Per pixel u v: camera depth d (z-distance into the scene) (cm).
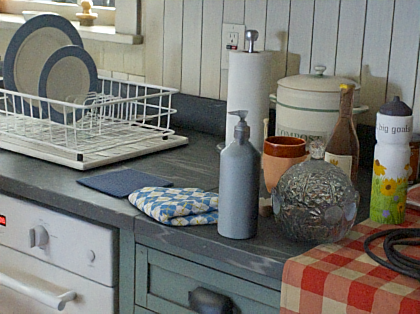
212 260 129.1
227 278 127.8
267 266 117.6
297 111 155.9
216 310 127.7
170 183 152.4
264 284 123.1
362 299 107.3
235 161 121.2
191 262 132.2
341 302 109.5
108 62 220.5
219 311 127.5
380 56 167.0
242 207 123.1
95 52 223.0
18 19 243.9
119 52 217.0
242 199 122.7
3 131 177.2
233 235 124.4
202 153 178.9
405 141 130.6
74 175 157.3
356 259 117.9
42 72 177.0
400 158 131.0
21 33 180.0
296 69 180.8
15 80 182.3
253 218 124.6
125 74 215.7
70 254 150.0
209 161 172.1
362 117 172.4
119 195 143.7
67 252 150.4
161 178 155.0
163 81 207.4
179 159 172.8
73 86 187.5
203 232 127.4
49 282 156.4
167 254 135.5
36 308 160.8
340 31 171.9
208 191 149.9
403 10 161.9
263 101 175.4
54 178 154.7
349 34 170.7
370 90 170.0
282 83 158.8
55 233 151.7
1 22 240.2
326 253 119.9
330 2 172.1
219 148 179.5
